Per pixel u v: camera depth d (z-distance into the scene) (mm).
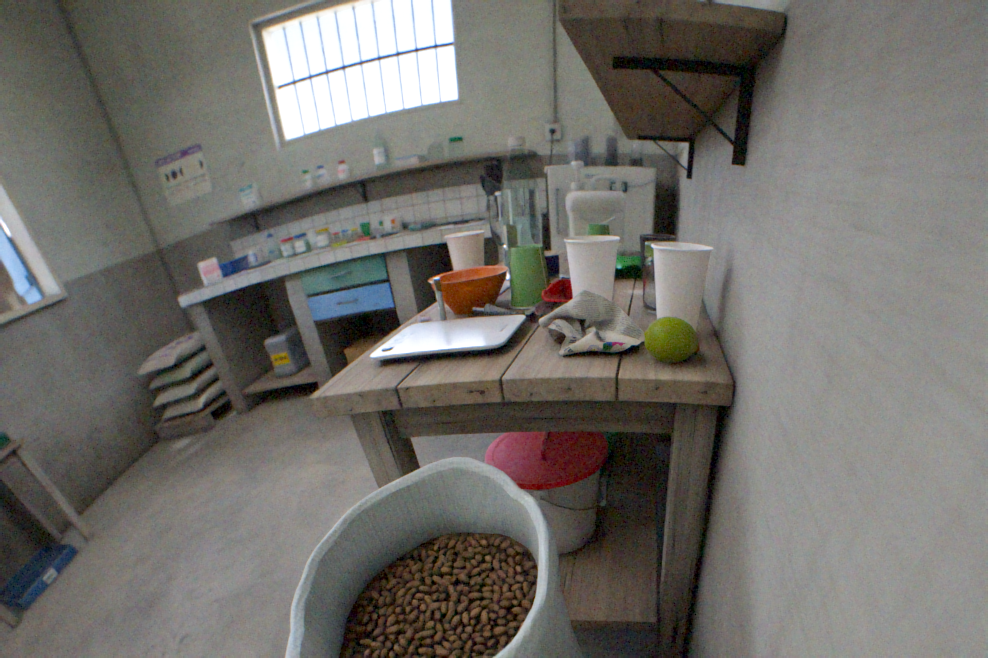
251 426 2023
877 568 206
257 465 1732
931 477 160
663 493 1625
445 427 625
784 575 354
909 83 118
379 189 1734
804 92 225
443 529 571
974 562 136
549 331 584
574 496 934
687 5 216
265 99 1181
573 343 569
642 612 960
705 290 809
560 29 1232
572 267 601
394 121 1465
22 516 1138
